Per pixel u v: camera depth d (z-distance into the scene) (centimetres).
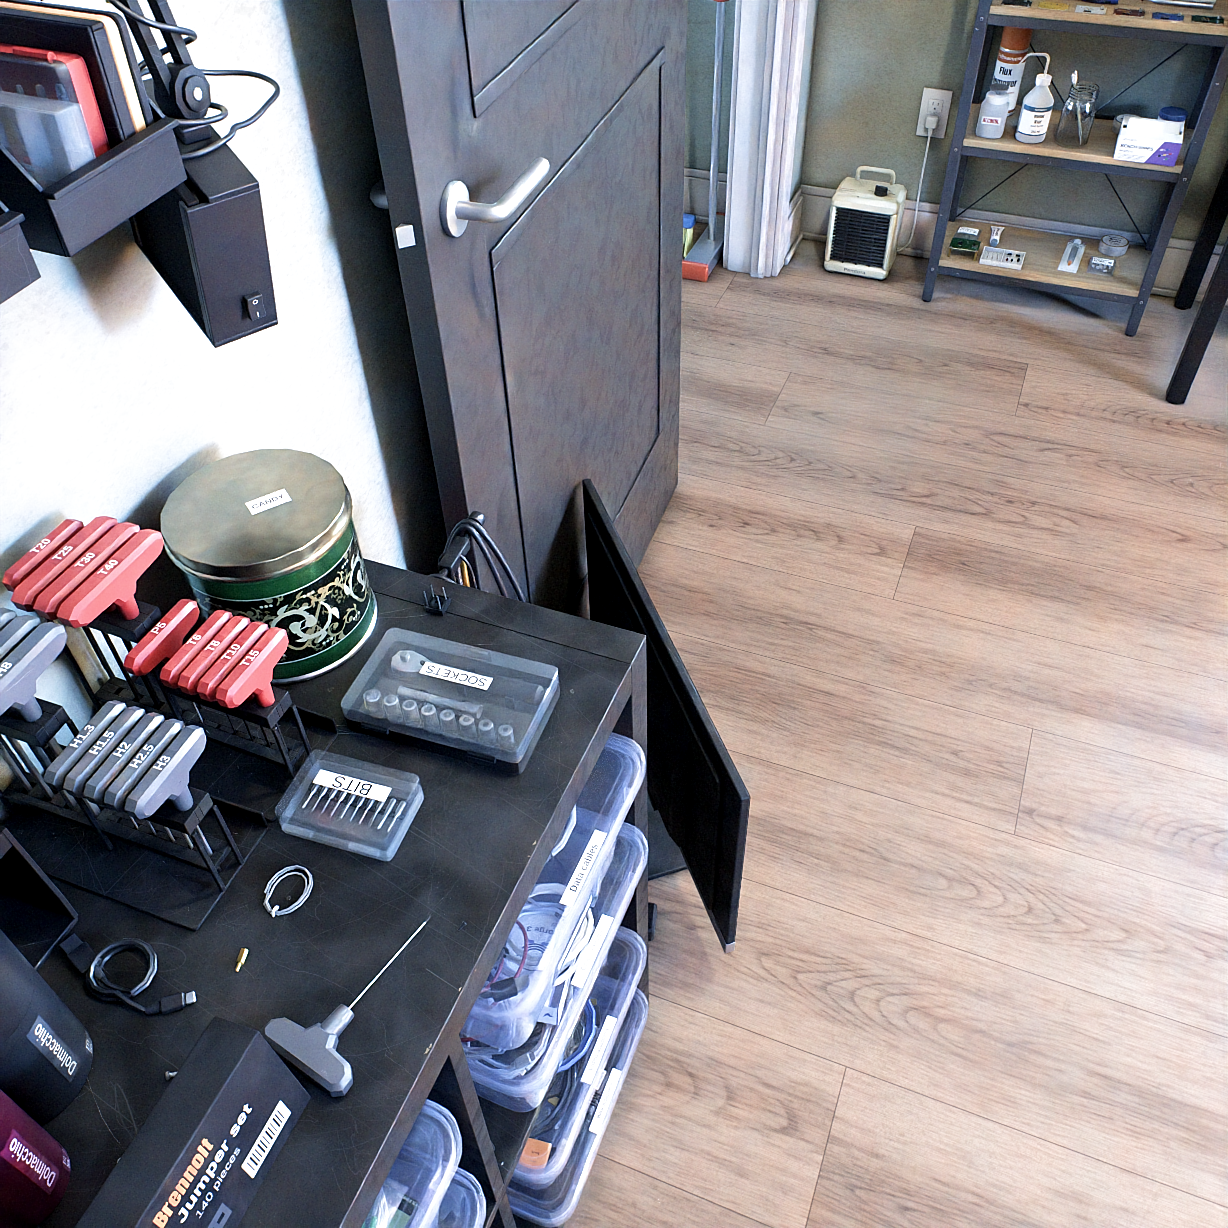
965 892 165.3
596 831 94.7
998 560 215.5
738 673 196.9
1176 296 277.5
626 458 189.8
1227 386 253.9
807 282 292.1
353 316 115.7
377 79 94.5
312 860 83.9
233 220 73.5
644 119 159.1
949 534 221.2
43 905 81.0
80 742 74.6
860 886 166.5
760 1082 146.5
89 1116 71.0
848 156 291.0
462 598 103.3
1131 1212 134.4
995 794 177.4
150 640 81.2
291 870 83.3
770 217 283.1
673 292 195.8
